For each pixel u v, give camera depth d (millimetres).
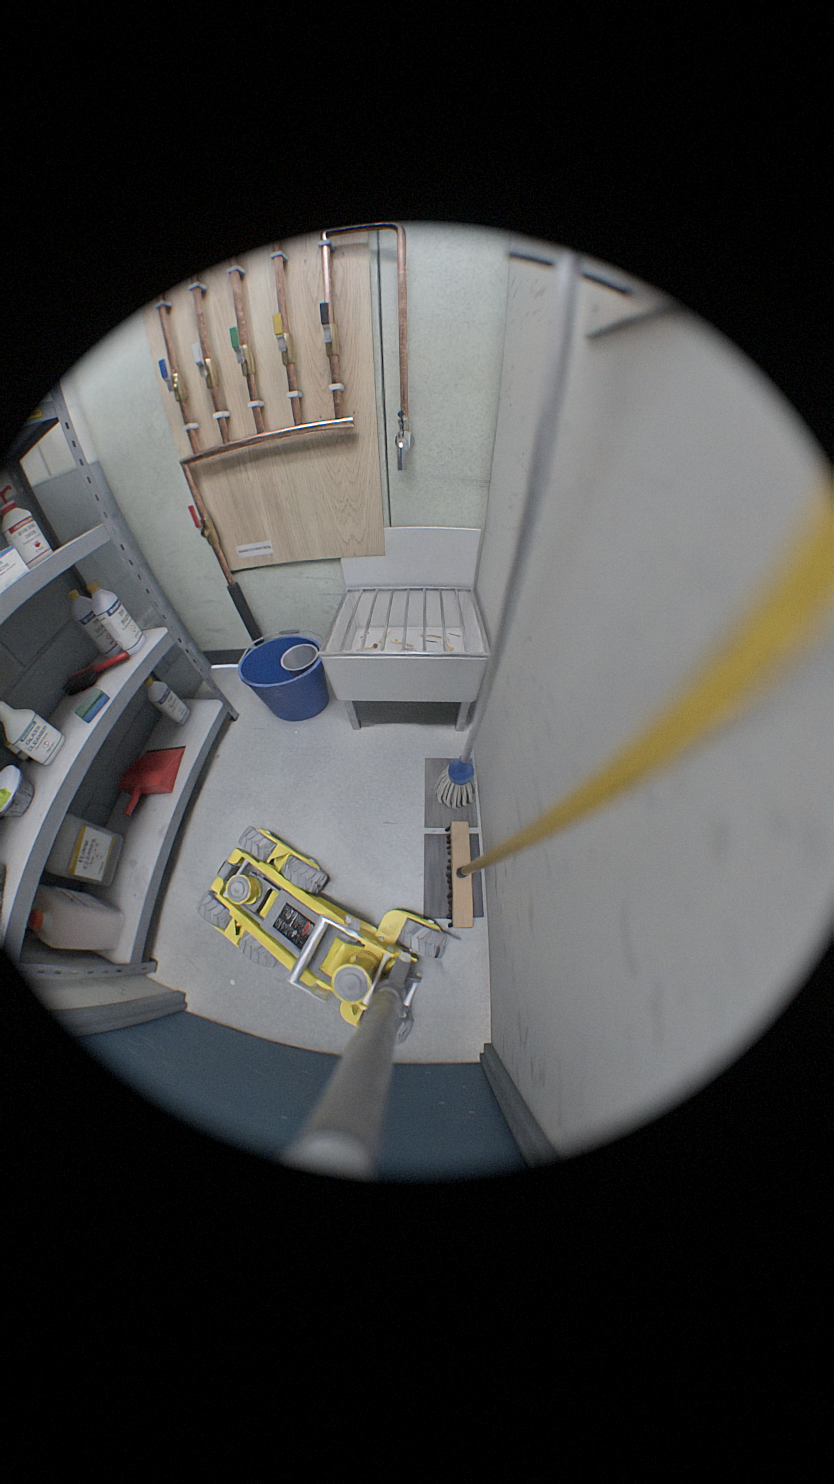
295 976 406
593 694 292
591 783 156
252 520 766
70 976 229
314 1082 296
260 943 517
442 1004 517
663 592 177
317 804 893
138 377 328
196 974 505
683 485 131
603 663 271
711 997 79
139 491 614
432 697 875
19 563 240
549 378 148
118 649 662
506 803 604
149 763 832
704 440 99
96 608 501
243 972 537
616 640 247
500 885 588
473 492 726
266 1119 164
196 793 892
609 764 140
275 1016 469
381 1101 112
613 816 240
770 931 64
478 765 931
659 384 111
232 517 748
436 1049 436
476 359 429
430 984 553
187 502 689
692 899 126
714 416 82
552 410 169
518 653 554
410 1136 175
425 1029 473
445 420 565
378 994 345
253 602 1047
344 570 939
